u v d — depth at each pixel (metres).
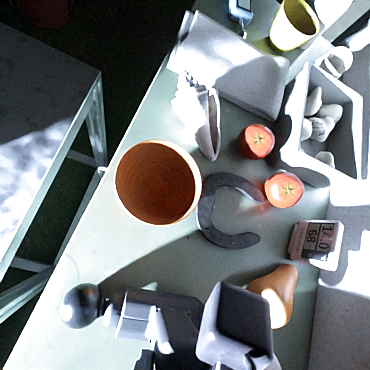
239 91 0.406
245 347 0.071
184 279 0.314
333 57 0.465
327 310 0.367
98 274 0.277
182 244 0.324
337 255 0.329
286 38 0.445
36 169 0.367
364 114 0.465
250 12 0.454
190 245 0.328
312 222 0.380
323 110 0.454
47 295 0.255
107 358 0.262
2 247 0.329
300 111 0.373
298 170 0.402
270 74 0.433
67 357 0.249
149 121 0.348
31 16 1.136
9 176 0.351
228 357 0.075
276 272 0.343
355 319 0.325
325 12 0.451
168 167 0.324
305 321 0.371
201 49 0.388
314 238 0.360
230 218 0.362
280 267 0.356
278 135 0.417
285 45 0.462
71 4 1.291
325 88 0.451
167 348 0.161
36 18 1.142
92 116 0.573
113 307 0.236
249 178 0.394
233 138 0.400
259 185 0.398
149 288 0.295
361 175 0.413
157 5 1.518
